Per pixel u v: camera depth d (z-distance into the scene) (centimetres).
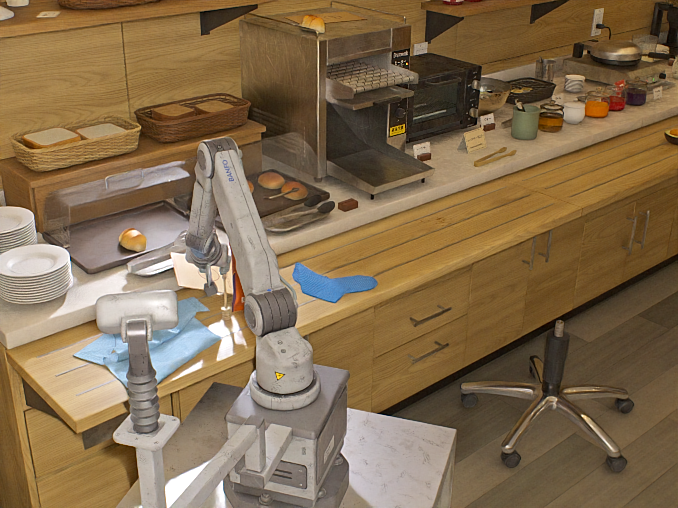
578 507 261.2
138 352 98.4
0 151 236.2
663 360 334.8
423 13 325.5
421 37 329.2
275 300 149.5
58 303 195.0
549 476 273.6
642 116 330.4
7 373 189.8
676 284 391.6
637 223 360.8
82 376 178.1
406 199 254.1
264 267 150.3
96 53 244.9
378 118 274.9
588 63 373.6
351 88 241.9
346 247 234.8
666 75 387.2
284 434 143.7
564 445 287.5
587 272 346.6
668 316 365.5
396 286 215.4
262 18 270.1
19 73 232.4
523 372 326.1
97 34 243.2
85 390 173.7
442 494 183.7
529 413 281.5
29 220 206.8
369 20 269.6
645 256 376.1
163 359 183.2
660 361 334.2
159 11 220.2
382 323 270.5
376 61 268.4
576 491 267.5
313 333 250.8
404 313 276.2
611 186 278.2
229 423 148.8
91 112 250.0
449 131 305.5
